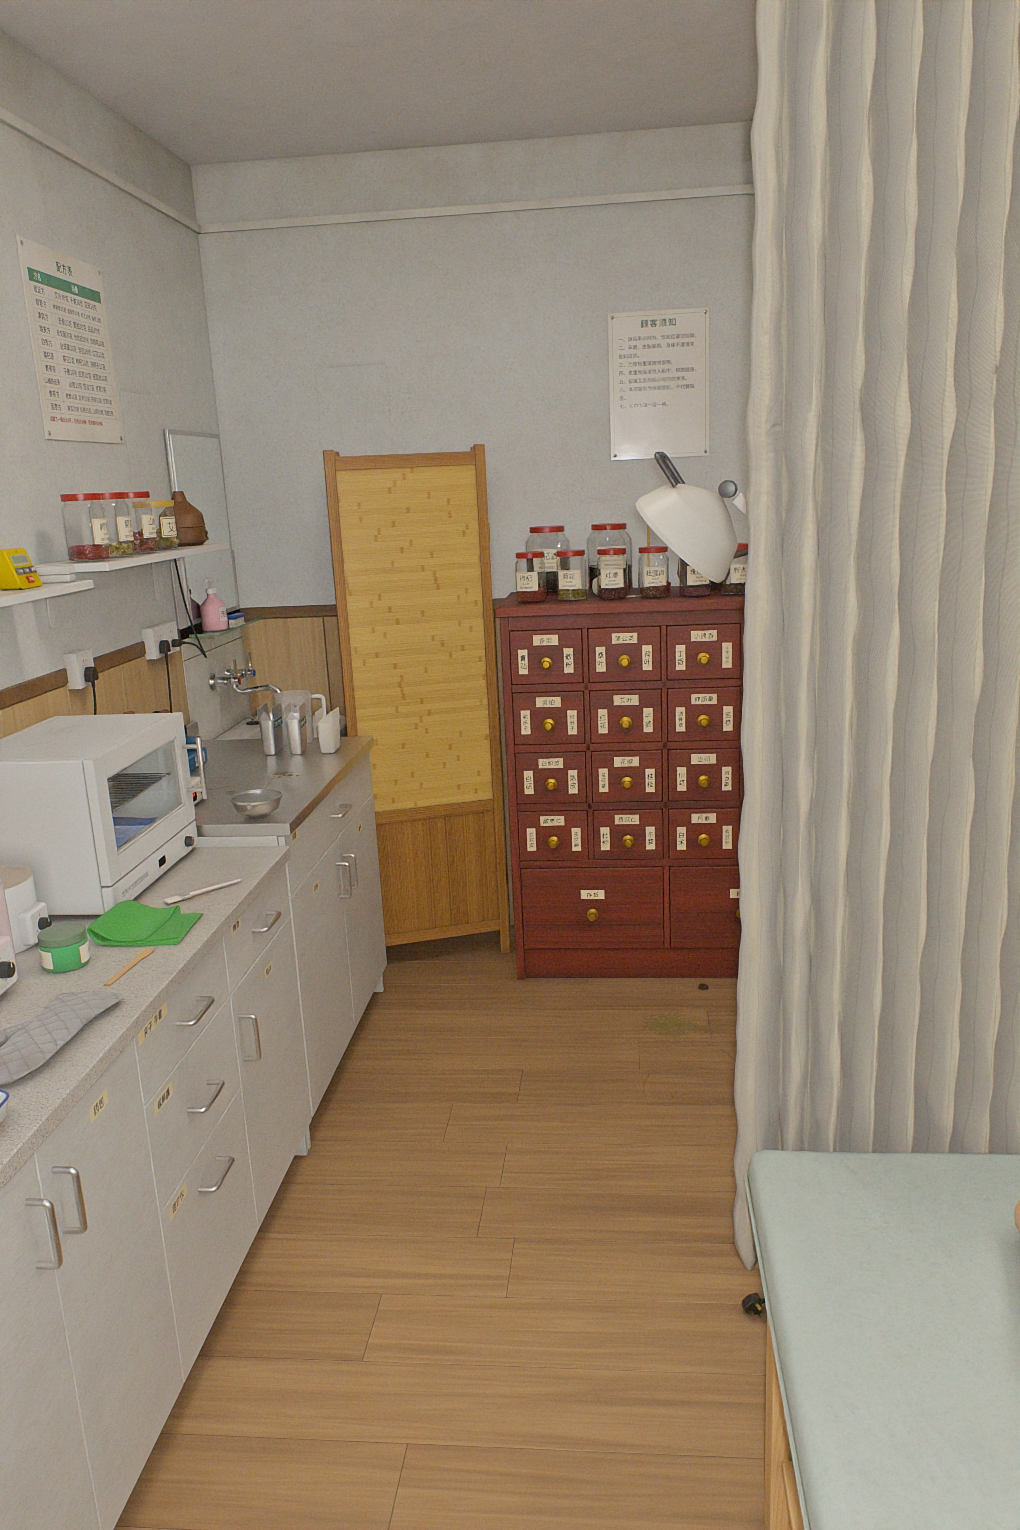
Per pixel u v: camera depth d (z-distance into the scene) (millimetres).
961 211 1485
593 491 3705
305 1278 2332
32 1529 1460
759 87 1423
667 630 3337
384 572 3481
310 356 3679
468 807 3728
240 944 2275
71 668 2696
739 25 2650
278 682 3973
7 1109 1506
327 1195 2602
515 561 3788
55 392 2675
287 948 2584
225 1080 2177
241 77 2830
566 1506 1787
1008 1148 1748
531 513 3742
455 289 3583
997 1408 1184
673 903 3558
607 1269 2316
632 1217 2474
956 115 1362
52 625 2638
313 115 3142
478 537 3529
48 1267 1478
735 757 3417
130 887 2223
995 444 1549
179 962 1954
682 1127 2806
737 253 3479
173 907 2160
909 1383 1221
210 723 3619
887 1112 1795
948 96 1384
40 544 2601
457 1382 2044
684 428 3622
